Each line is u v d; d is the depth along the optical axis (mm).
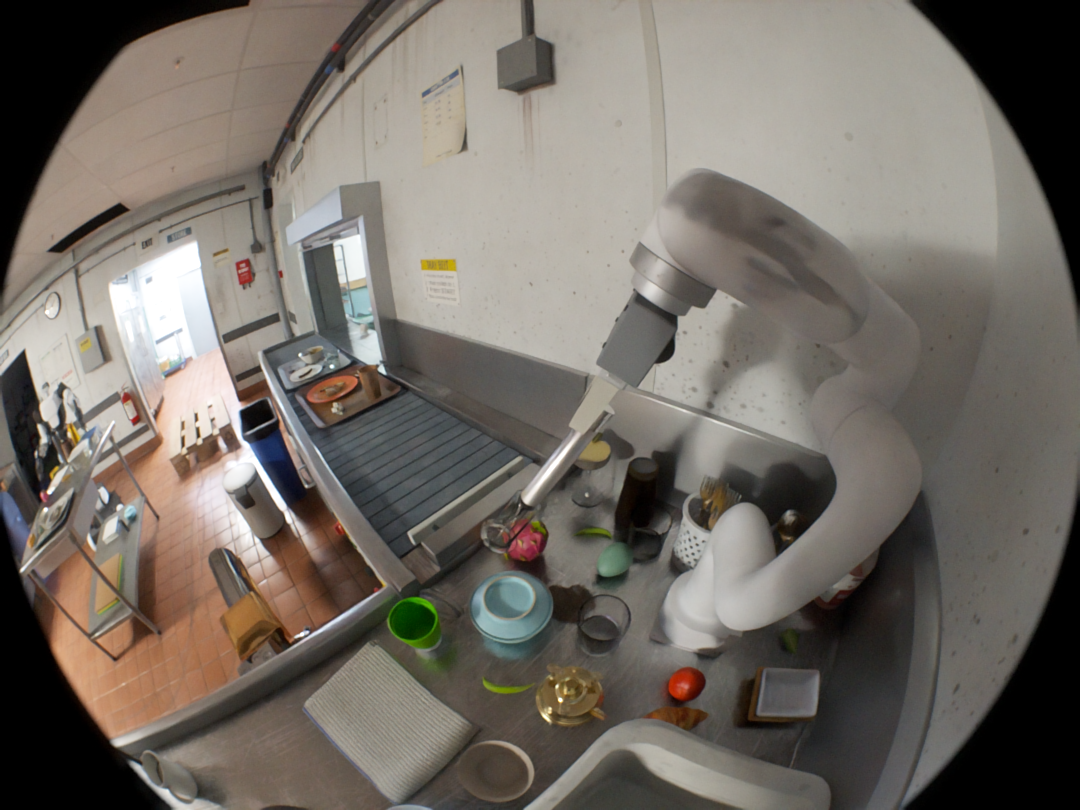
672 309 259
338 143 1170
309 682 366
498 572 562
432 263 1019
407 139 857
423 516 720
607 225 603
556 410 883
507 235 777
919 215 219
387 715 338
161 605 918
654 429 699
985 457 161
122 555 866
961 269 191
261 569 1393
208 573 1260
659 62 367
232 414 2982
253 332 3204
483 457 902
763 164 368
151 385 2922
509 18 454
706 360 586
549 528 711
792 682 316
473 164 742
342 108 1041
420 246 1031
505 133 641
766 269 168
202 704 208
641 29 341
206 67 460
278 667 343
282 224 2556
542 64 466
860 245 318
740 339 526
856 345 201
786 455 514
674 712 328
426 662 444
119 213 1110
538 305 807
